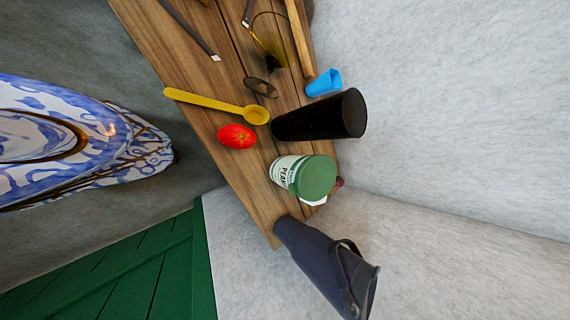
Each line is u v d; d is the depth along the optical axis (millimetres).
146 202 679
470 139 265
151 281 381
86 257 538
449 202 345
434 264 250
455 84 245
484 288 207
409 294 216
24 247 473
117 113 343
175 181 755
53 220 508
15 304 391
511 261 233
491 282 212
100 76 559
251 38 252
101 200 582
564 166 209
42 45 472
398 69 289
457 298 202
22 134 213
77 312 336
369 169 468
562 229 240
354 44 322
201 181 845
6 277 455
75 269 484
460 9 206
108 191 594
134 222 655
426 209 384
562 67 176
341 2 301
